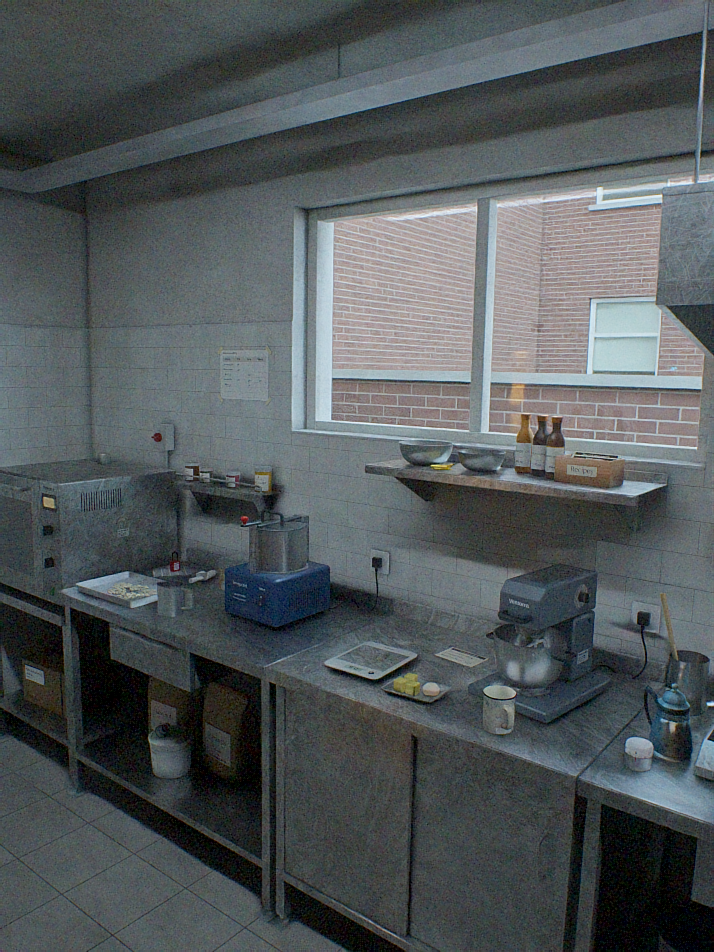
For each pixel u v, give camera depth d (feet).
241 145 10.288
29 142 11.026
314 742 7.531
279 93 8.942
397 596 9.418
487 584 8.606
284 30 7.238
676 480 7.203
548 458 7.391
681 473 7.167
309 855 7.751
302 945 7.830
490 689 6.505
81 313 12.813
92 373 12.985
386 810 7.039
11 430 12.045
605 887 6.768
